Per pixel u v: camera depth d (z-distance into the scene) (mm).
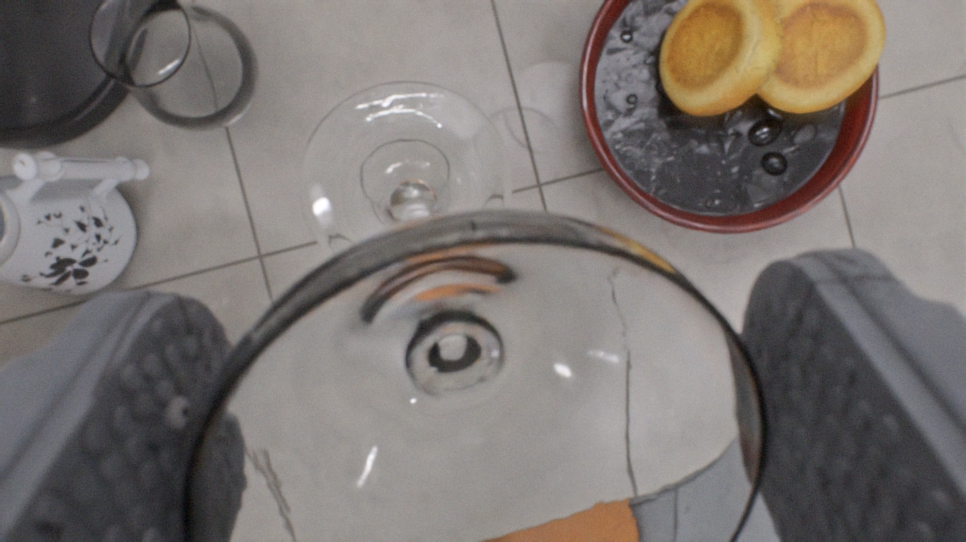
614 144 426
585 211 473
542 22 471
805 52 391
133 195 475
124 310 80
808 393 80
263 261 475
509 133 472
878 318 70
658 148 426
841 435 73
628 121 426
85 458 66
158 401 80
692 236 473
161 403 80
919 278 472
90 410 67
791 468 85
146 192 475
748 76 366
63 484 63
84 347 74
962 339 67
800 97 396
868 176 471
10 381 70
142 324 78
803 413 80
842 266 78
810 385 78
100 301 82
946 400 60
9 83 458
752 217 417
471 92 472
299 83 473
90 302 82
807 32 388
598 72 425
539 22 471
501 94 472
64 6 457
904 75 470
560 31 471
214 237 475
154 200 475
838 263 79
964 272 472
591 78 415
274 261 475
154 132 474
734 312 473
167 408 81
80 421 66
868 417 67
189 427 88
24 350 477
